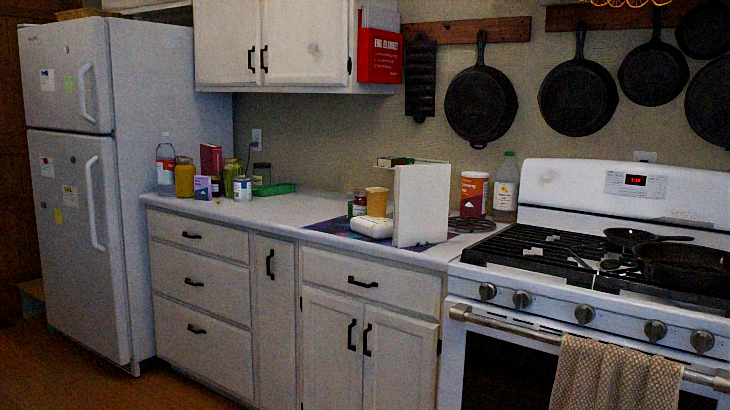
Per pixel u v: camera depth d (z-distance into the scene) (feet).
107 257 7.738
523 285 4.477
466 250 4.952
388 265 5.460
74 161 7.831
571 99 5.866
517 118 6.458
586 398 4.006
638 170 5.520
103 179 7.458
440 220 5.497
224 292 7.060
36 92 8.274
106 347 8.225
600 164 5.752
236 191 7.365
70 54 7.467
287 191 8.125
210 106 8.760
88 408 7.519
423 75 6.970
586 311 4.129
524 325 4.488
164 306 7.979
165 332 8.082
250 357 6.989
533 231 5.750
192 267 7.394
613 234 5.443
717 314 3.903
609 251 5.507
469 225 6.089
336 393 6.146
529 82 6.302
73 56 7.426
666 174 5.366
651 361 3.740
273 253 6.370
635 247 4.485
